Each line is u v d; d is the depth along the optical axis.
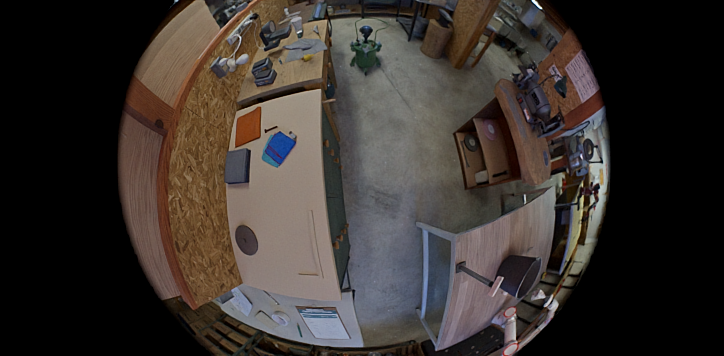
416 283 1.176
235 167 0.532
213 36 0.339
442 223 1.328
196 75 0.295
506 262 0.536
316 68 0.673
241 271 0.449
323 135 0.760
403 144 1.511
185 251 0.193
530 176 0.539
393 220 1.343
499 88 0.681
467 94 1.700
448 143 1.521
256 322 0.427
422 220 1.340
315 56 0.699
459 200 1.379
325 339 0.444
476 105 1.663
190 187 0.318
